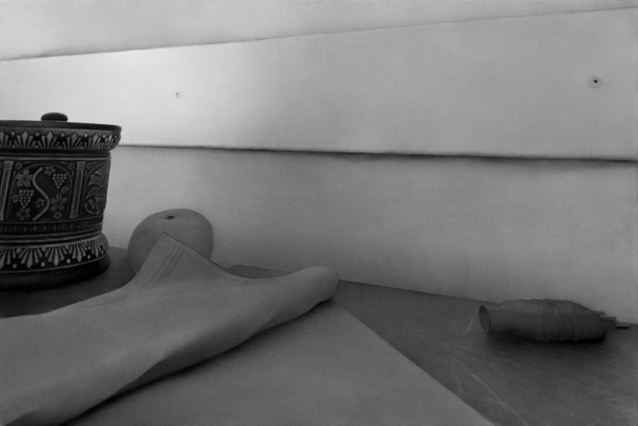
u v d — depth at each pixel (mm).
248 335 249
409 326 291
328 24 524
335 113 479
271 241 487
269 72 524
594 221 376
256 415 187
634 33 386
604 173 381
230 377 217
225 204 521
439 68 446
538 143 395
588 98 388
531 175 403
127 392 202
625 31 389
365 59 480
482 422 187
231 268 418
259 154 519
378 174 458
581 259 373
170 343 219
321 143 477
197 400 197
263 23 561
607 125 377
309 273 330
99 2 696
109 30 671
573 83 395
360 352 247
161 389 205
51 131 380
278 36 548
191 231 391
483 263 401
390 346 258
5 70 727
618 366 244
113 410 188
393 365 233
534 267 385
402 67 461
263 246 489
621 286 359
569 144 385
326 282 321
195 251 381
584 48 398
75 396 178
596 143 377
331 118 479
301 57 512
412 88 452
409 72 457
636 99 374
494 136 410
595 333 270
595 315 275
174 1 632
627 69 381
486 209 411
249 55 541
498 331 279
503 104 414
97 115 620
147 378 203
